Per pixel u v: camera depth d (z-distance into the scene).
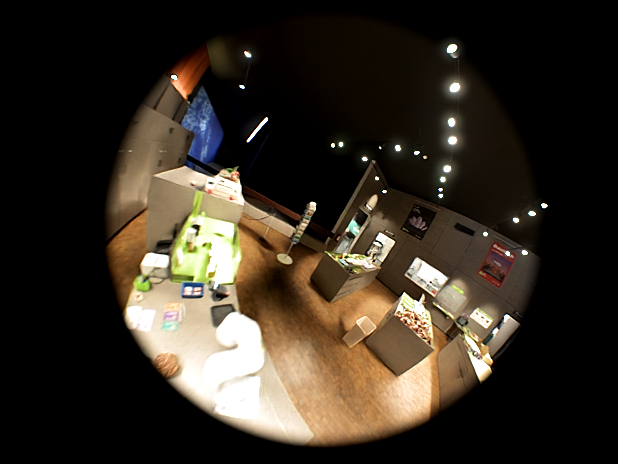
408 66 1.030
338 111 2.927
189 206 0.863
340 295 2.788
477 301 2.703
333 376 1.125
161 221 0.722
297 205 7.492
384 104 2.004
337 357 1.431
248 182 7.082
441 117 1.494
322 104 2.897
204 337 0.428
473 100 0.852
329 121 3.589
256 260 2.644
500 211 2.038
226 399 0.164
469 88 0.757
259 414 0.237
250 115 5.438
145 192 1.317
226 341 0.287
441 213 4.385
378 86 1.659
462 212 3.631
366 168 4.774
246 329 0.281
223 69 2.131
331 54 1.340
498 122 0.793
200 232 0.990
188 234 0.609
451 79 0.828
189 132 2.213
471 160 1.761
